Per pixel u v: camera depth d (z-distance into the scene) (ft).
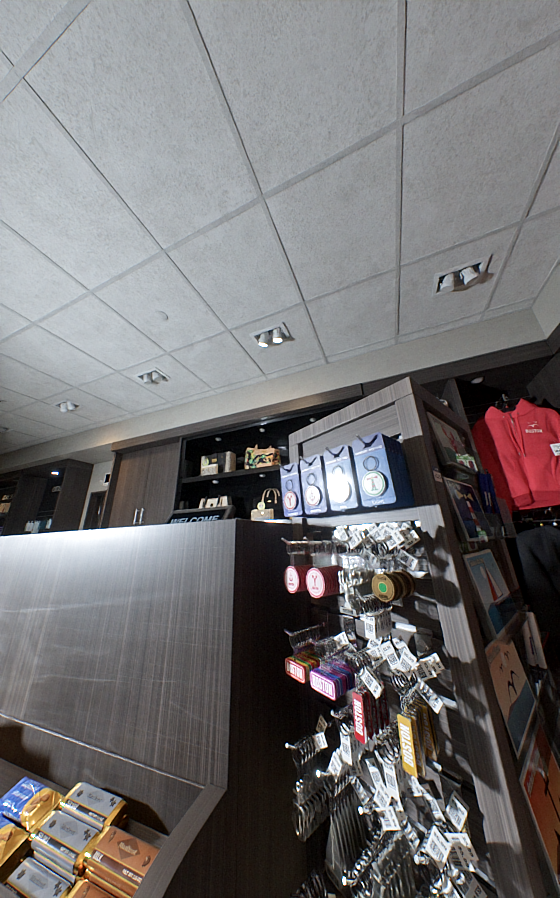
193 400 9.393
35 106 2.999
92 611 1.896
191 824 1.092
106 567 1.979
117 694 1.615
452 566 1.137
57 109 3.026
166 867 0.960
